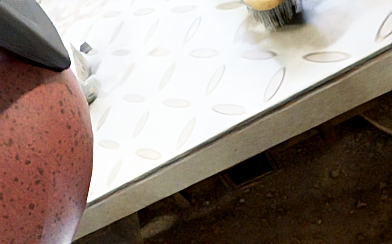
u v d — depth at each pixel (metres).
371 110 0.995
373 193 0.927
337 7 0.229
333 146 1.023
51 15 0.442
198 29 0.293
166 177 0.286
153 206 0.850
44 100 0.081
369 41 0.211
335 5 0.230
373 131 0.974
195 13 0.301
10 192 0.079
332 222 0.963
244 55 0.258
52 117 0.082
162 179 0.287
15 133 0.077
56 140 0.083
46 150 0.081
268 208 1.076
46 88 0.081
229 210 1.144
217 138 0.258
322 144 1.043
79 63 0.337
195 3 0.305
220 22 0.282
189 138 0.263
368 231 0.906
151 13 0.334
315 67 0.224
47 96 0.081
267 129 0.253
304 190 1.032
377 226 0.899
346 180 0.975
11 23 0.068
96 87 0.329
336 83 0.224
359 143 0.985
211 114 0.258
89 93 0.334
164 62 0.303
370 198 0.927
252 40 0.258
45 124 0.080
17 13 0.070
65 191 0.088
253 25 0.262
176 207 1.259
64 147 0.085
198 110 0.266
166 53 0.305
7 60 0.078
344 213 0.952
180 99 0.280
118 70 0.334
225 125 0.249
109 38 0.359
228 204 1.153
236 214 1.127
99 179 0.302
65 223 0.092
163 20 0.321
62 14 0.428
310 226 0.992
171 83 0.291
